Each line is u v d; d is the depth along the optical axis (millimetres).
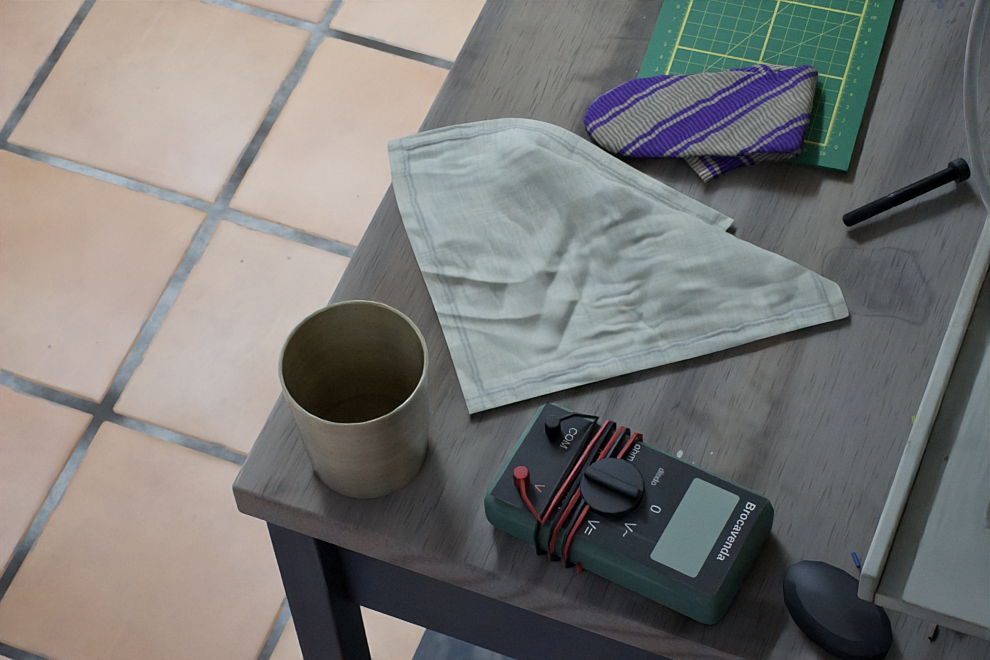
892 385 1244
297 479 1232
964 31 1377
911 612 1052
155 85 2507
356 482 1204
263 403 2275
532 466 1193
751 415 1239
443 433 1243
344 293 1297
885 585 1052
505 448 1235
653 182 1323
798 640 1165
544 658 1313
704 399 1246
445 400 1254
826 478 1215
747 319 1267
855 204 1311
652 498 1179
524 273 1293
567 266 1294
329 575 1304
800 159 1324
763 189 1321
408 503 1220
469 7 2545
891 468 1216
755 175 1327
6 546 2202
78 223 2410
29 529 2213
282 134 2461
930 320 1266
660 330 1267
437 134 1354
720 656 1166
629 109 1345
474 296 1286
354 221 2392
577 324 1272
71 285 2366
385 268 1305
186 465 2241
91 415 2279
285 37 2535
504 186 1322
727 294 1273
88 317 2343
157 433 2264
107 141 2468
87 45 2544
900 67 1364
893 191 1315
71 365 2312
